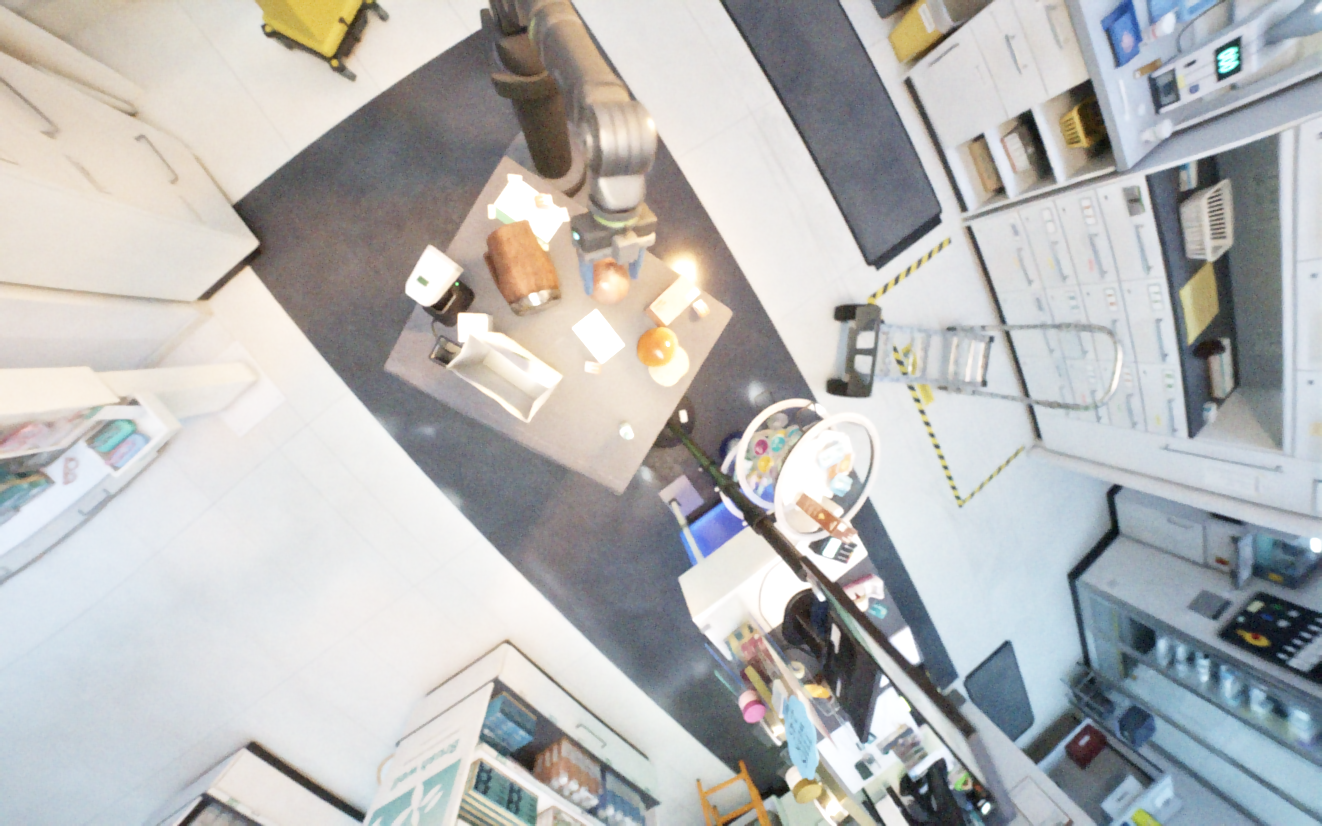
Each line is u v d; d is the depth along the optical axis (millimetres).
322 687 1963
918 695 386
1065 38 1230
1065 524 2928
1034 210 1735
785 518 1306
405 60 1517
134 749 1806
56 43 1107
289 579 1825
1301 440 1254
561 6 445
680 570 2250
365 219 1613
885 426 2345
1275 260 1317
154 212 1036
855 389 1865
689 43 1729
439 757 1507
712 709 2512
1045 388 2289
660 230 1875
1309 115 916
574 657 2227
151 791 1869
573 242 509
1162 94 1250
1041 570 2972
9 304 919
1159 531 2635
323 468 1768
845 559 1190
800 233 2013
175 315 1385
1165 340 1514
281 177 1506
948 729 347
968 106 1717
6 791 1723
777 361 2122
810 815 2522
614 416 996
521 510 2001
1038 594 3030
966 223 2137
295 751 2000
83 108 1005
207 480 1661
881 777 1642
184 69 1340
